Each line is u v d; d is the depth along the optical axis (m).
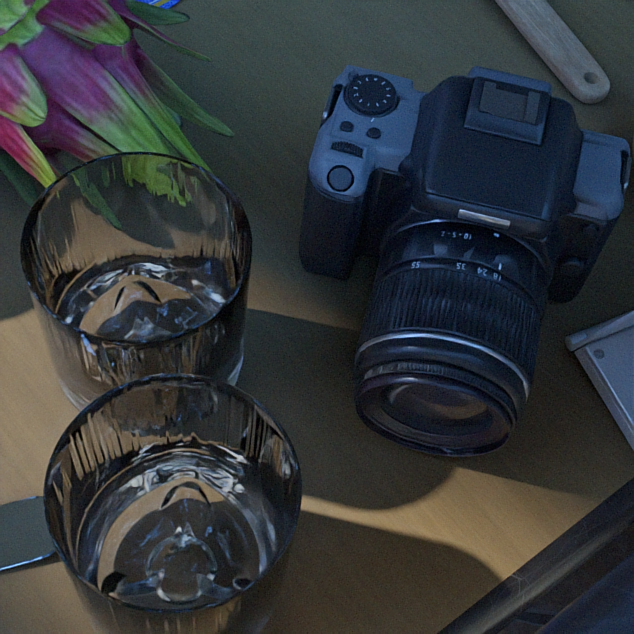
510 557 0.453
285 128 0.547
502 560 0.452
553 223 0.459
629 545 1.222
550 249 0.458
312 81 0.562
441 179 0.429
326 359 0.489
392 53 0.575
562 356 0.498
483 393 0.419
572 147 0.456
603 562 1.211
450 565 0.449
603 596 0.209
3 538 0.438
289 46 0.572
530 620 1.177
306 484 0.461
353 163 0.448
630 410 0.473
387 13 0.587
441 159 0.432
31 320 0.487
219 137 0.541
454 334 0.421
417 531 0.455
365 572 0.445
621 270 0.522
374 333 0.435
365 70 0.476
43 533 0.439
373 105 0.461
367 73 0.475
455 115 0.442
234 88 0.556
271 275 0.507
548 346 0.500
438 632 0.436
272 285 0.504
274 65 0.565
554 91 0.571
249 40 0.572
